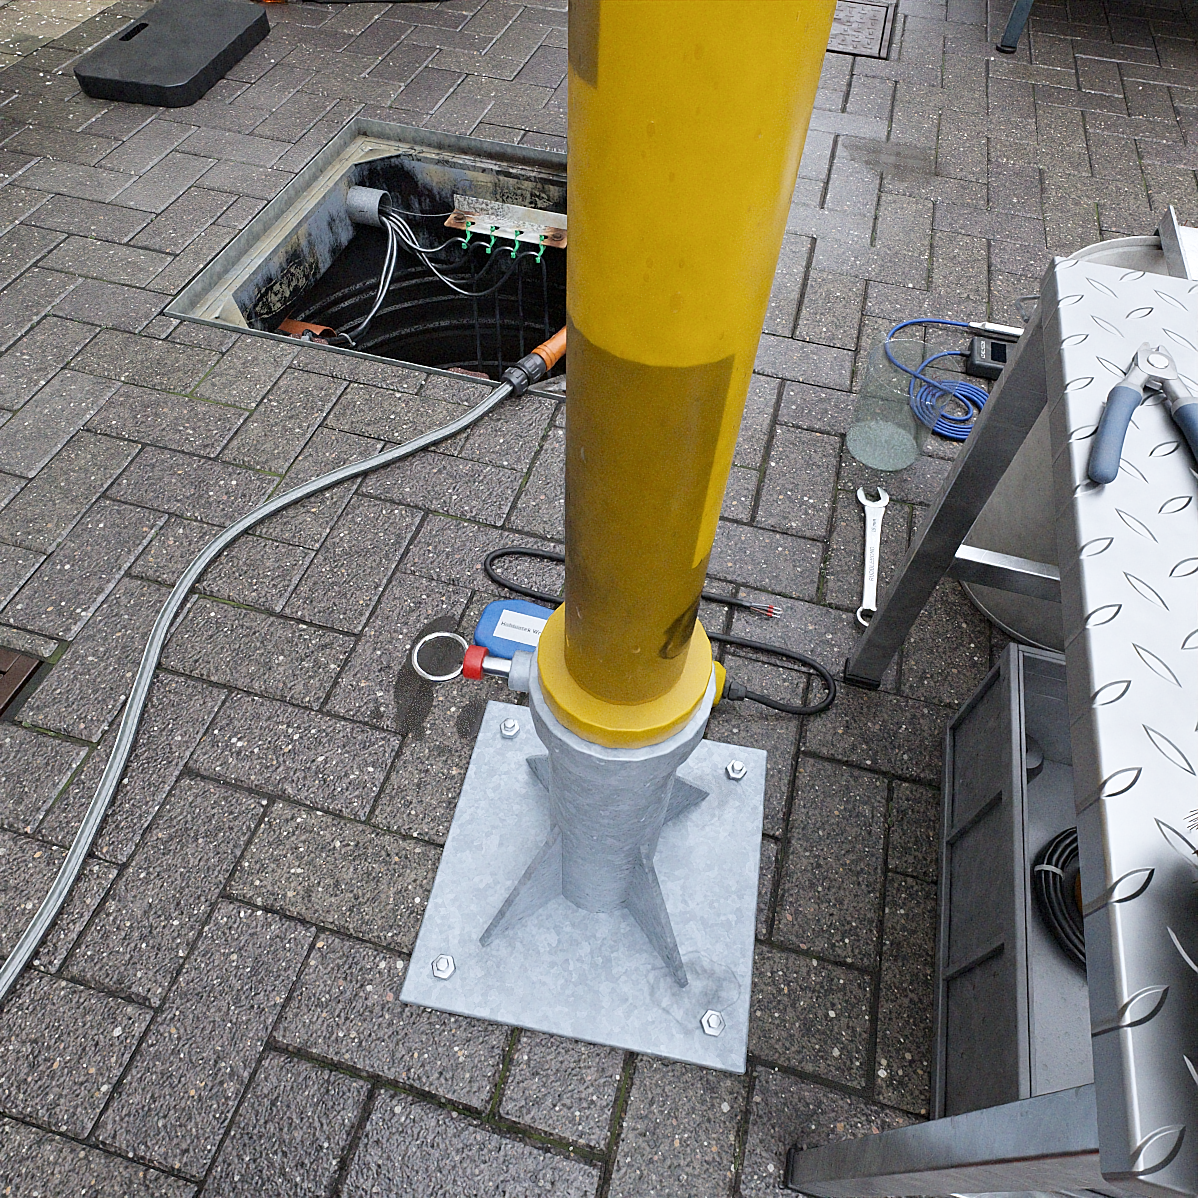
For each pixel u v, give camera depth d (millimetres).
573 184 255
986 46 1998
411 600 979
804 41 210
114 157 1548
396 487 1085
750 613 987
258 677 911
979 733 809
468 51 1878
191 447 1115
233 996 725
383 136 1690
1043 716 823
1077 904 776
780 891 797
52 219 1422
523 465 1116
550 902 769
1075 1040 722
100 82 1651
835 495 1111
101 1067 689
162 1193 641
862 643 888
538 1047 710
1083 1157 287
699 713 497
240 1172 652
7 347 1225
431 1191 649
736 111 216
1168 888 303
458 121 1679
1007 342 1314
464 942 745
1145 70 1948
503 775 840
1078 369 480
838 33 2017
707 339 274
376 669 923
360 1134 670
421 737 876
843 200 1552
